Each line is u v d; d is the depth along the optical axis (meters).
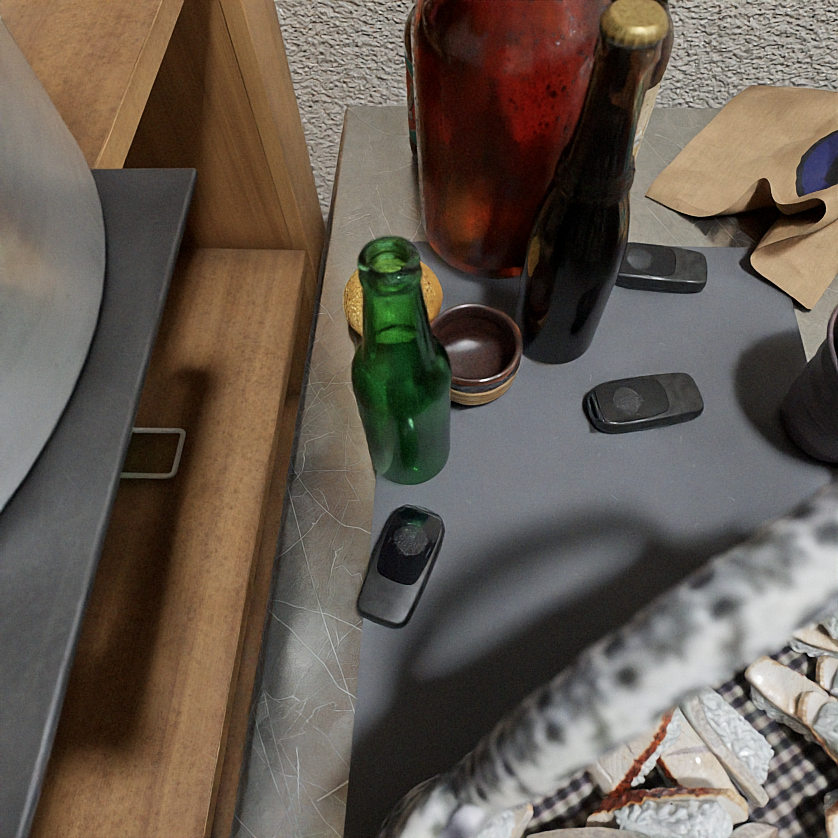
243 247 0.806
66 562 0.236
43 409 0.245
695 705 0.327
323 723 0.368
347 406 0.461
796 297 0.484
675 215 0.533
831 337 0.361
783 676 0.337
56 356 0.249
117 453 0.255
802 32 0.629
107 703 0.572
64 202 0.258
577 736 0.155
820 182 0.518
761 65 0.661
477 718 0.363
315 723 0.368
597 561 0.401
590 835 0.307
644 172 0.556
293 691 0.376
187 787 0.540
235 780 0.876
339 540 0.416
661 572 0.397
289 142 0.700
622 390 0.439
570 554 0.404
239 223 0.769
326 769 0.357
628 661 0.147
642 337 0.476
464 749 0.356
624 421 0.429
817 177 0.520
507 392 0.458
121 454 0.256
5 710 0.213
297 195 0.742
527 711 0.169
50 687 0.216
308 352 0.485
